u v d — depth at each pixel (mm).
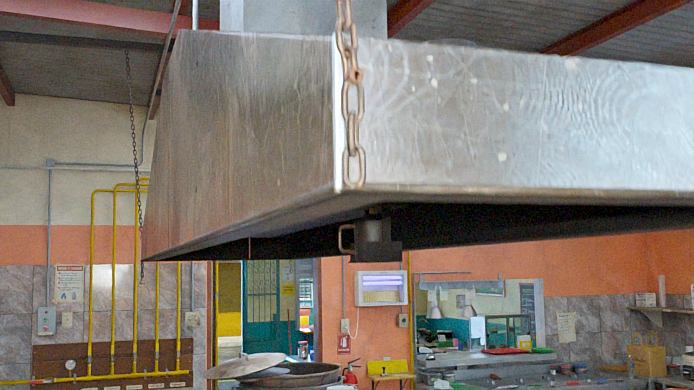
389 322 6127
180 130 1737
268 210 756
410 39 3920
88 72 4793
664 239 6841
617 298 6915
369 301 6041
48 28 3946
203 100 1329
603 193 616
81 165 5445
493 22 3644
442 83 582
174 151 1882
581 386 5852
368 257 1488
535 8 3454
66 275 5330
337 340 5959
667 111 655
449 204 2035
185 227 1591
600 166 625
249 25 1937
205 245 1569
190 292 5612
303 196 623
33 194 5315
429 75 579
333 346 5944
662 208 1256
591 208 1440
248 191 894
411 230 2285
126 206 5521
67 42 3483
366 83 560
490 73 598
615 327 6873
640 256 7054
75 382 5264
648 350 6138
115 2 3550
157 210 2446
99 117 5524
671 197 642
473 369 6318
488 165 588
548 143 610
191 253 3567
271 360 4200
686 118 662
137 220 5502
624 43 3901
